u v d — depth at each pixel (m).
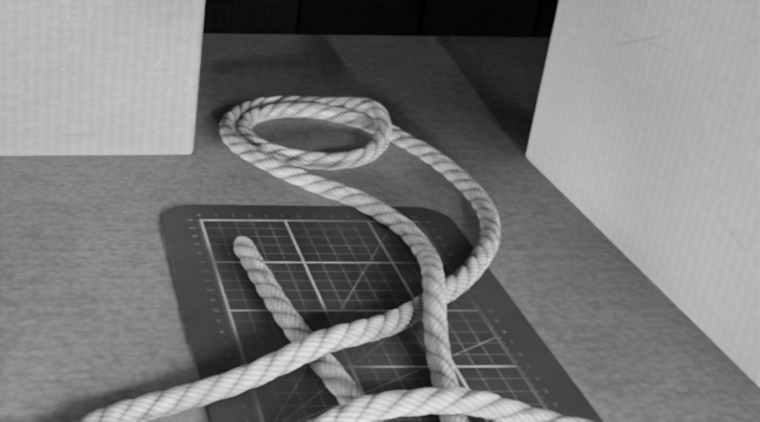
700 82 0.577
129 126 0.742
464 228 0.676
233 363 0.532
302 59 0.947
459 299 0.595
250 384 0.501
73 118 0.735
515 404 0.484
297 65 0.933
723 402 0.525
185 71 0.730
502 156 0.778
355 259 0.630
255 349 0.543
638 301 0.606
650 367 0.549
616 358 0.555
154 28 0.716
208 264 0.617
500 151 0.786
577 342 0.566
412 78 0.917
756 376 0.537
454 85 0.906
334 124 0.818
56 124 0.735
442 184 0.732
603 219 0.674
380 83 0.902
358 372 0.530
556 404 0.514
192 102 0.739
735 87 0.549
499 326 0.573
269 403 0.505
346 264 0.624
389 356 0.543
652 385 0.535
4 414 0.492
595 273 0.632
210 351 0.540
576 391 0.524
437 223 0.675
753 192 0.537
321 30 1.707
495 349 0.553
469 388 0.522
